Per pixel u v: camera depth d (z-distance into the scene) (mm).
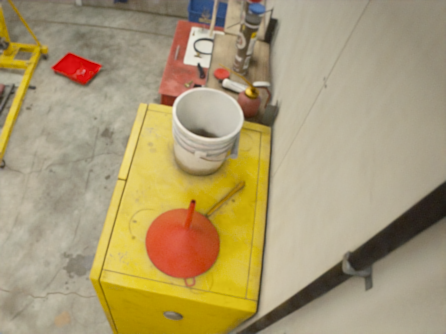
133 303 1093
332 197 599
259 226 1015
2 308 2556
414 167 370
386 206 420
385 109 452
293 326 666
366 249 394
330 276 480
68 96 3352
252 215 1028
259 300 952
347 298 480
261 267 1004
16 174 3000
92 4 3928
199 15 3509
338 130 614
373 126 482
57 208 2879
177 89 2231
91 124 3217
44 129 3191
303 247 702
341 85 623
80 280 2654
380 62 480
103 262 971
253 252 984
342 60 631
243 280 952
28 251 2733
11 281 2637
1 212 2858
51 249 2743
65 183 2971
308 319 602
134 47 3649
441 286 298
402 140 402
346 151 567
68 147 3114
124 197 1041
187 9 3492
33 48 3409
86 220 2843
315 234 650
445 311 287
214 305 931
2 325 2508
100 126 3209
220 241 995
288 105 1008
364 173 493
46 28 3779
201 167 1025
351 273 436
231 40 1404
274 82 1259
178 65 2322
